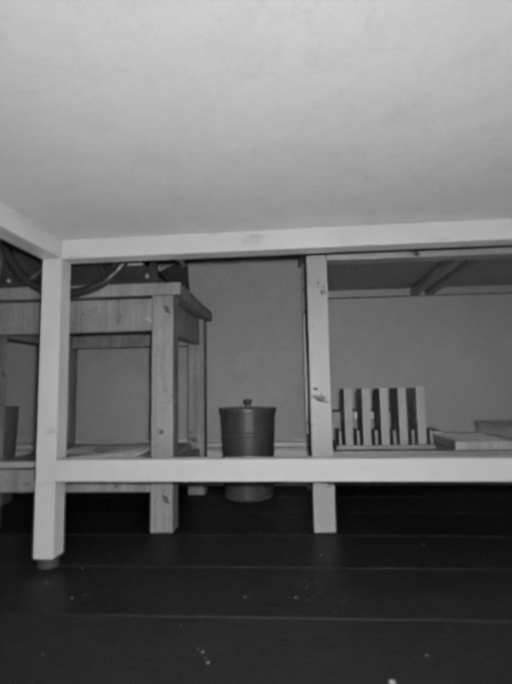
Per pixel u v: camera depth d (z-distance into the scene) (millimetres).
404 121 600
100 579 907
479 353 1778
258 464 947
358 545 1077
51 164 696
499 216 943
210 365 1847
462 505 1424
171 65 489
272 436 1573
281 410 1809
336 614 750
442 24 440
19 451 1853
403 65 495
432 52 477
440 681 575
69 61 481
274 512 1382
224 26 438
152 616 757
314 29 444
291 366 1824
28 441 1867
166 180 755
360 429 1294
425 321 1805
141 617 752
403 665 609
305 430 1720
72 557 1032
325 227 987
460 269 1372
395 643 662
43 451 991
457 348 1786
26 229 902
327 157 690
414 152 680
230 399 1827
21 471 1253
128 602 806
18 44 456
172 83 518
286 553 1033
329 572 922
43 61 480
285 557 1008
